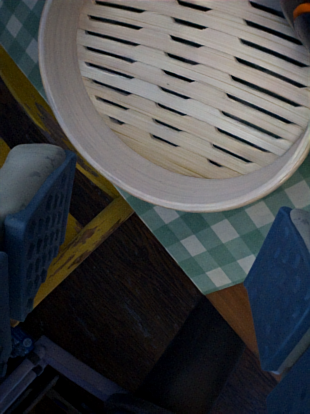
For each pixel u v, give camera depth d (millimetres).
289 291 65
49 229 65
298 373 53
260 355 67
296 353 62
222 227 404
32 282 62
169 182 361
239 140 338
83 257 443
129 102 355
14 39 404
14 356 3288
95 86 364
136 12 313
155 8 285
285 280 66
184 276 1651
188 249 449
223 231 407
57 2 282
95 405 3503
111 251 1821
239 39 268
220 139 328
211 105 314
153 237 1615
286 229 72
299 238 68
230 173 342
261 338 71
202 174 359
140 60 322
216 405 2205
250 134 310
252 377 1829
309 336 60
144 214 454
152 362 2262
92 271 2009
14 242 53
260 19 248
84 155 357
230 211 388
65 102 350
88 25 326
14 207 53
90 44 338
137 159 380
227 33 268
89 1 309
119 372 2622
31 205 56
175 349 548
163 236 458
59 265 418
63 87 347
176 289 1729
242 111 302
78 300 2283
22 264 55
